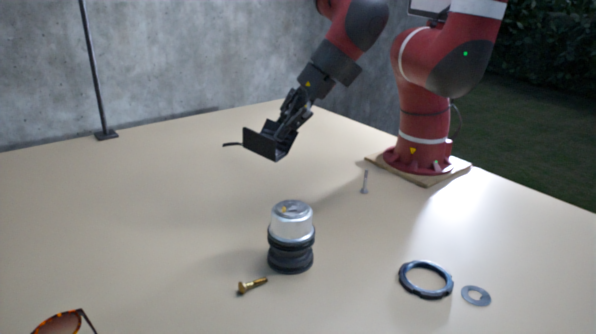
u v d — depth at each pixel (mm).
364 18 776
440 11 941
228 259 782
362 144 1338
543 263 811
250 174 1109
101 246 800
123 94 1590
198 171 1112
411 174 1125
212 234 853
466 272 777
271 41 1971
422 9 1065
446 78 859
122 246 803
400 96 1122
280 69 2071
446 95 894
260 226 887
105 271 736
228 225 885
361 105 2623
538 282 758
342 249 826
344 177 1117
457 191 1071
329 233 875
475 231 905
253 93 2012
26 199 944
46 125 1446
